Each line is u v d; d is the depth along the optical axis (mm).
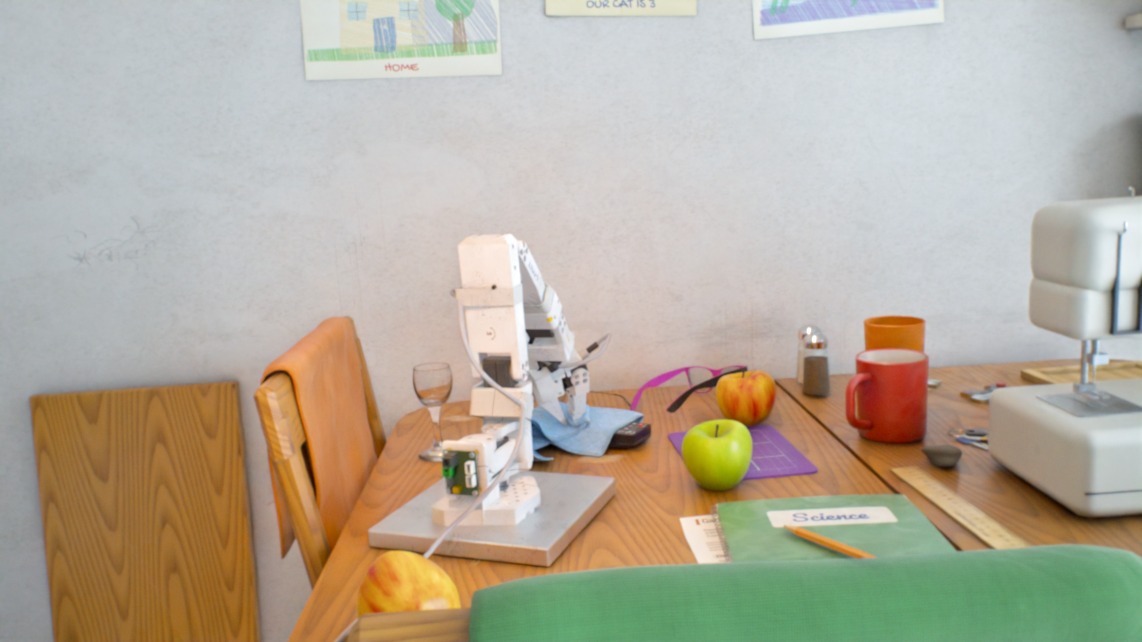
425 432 1240
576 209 1393
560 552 832
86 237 1365
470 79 1352
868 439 1098
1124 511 828
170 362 1404
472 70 1349
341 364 1105
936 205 1418
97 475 1390
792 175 1400
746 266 1421
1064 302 855
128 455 1390
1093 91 1399
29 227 1359
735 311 1432
